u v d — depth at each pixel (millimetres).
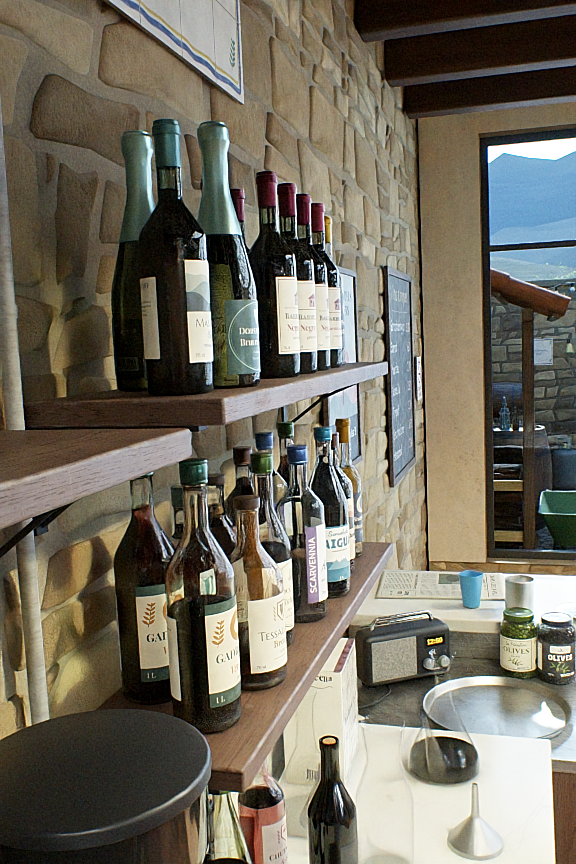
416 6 2645
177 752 693
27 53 941
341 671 1623
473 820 1429
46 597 976
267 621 1072
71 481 557
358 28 2708
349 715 1701
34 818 604
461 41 3133
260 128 1744
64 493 548
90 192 1073
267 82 1798
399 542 3534
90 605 1061
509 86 3612
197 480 955
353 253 2702
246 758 906
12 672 916
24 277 942
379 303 3134
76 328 1038
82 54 1047
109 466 607
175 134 897
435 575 2779
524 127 4039
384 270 3152
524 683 2170
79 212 1041
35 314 947
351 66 2655
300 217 1397
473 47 3123
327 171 2319
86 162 1078
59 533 1011
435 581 2712
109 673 1101
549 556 4358
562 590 2574
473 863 1388
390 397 3206
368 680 2197
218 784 891
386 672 2205
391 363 3211
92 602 1066
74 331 1034
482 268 4274
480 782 1642
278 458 1859
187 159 1398
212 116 1503
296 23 2037
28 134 952
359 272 2761
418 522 4113
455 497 4364
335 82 2475
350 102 2680
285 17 1939
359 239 2745
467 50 3131
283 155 1941
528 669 2230
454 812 1542
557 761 1810
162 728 738
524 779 1644
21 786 645
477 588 2435
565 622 2174
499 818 1515
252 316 1002
